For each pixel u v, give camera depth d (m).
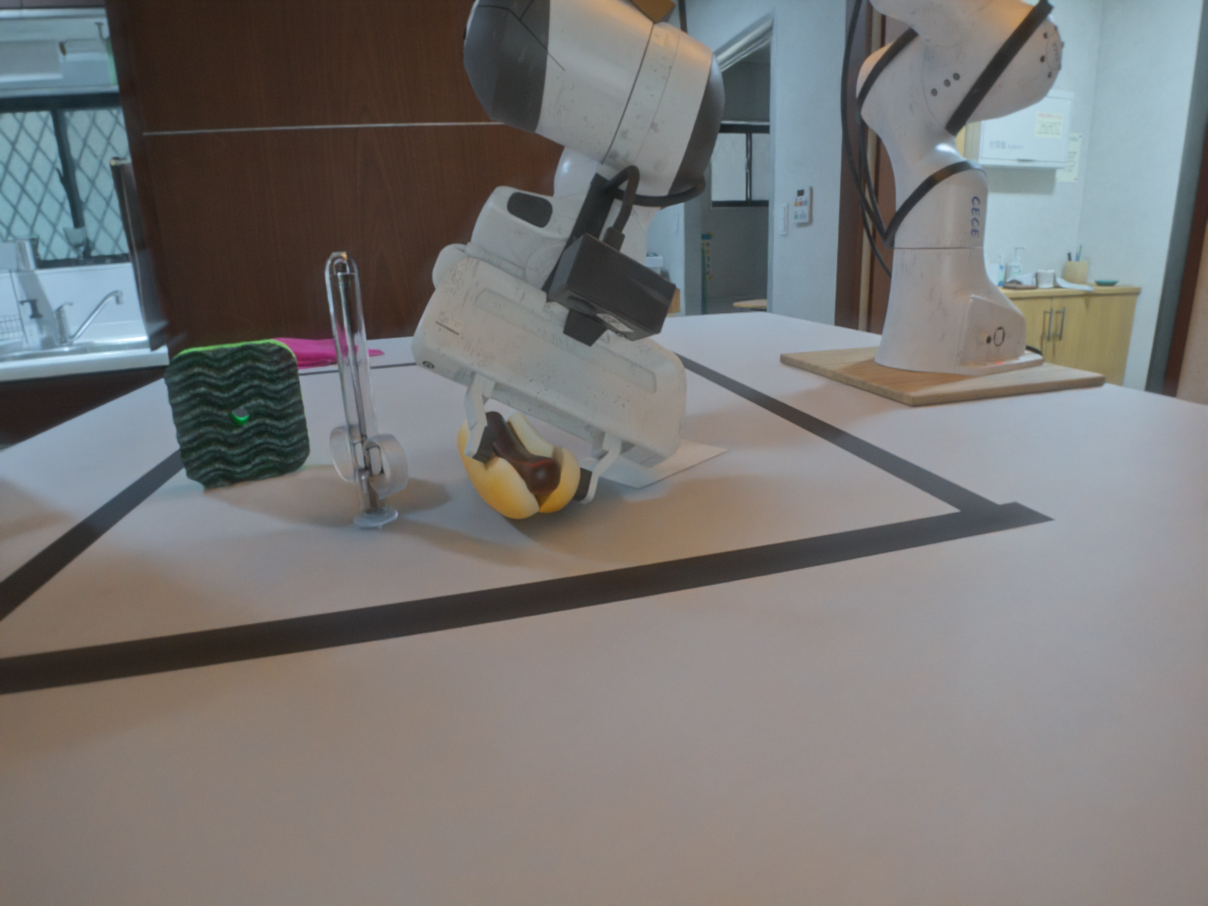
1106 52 2.775
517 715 0.247
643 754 0.225
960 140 2.332
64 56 1.919
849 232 2.134
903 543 0.372
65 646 0.296
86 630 0.310
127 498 0.494
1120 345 2.822
